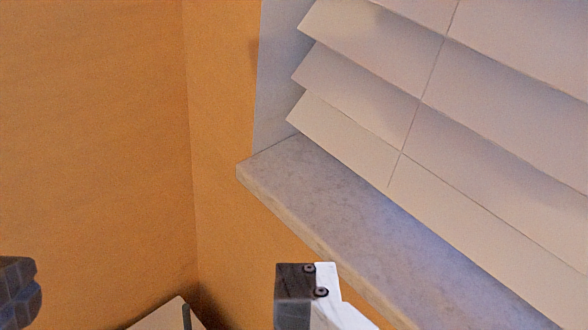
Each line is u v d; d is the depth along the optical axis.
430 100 0.266
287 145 0.415
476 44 0.230
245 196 0.448
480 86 0.254
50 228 0.429
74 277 0.492
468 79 0.258
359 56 0.295
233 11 0.333
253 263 0.503
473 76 0.257
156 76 0.412
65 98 0.362
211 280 0.649
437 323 0.292
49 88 0.347
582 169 0.221
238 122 0.396
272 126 0.400
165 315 0.616
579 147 0.224
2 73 0.317
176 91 0.440
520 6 0.224
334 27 0.310
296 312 0.090
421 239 0.346
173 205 0.542
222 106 0.407
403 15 0.254
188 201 0.559
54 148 0.381
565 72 0.207
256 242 0.473
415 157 0.292
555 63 0.210
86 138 0.398
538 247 0.275
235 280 0.571
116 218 0.485
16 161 0.364
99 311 0.561
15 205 0.387
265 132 0.397
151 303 0.638
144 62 0.395
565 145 0.227
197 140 0.481
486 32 0.229
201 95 0.430
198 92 0.432
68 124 0.377
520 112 0.241
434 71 0.269
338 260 0.325
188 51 0.413
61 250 0.455
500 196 0.263
